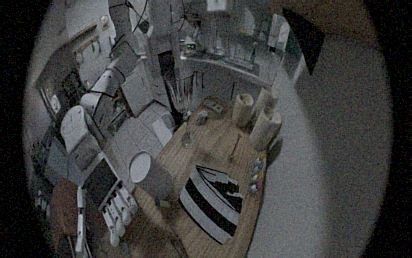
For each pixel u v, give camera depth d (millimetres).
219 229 156
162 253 119
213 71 783
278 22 281
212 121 376
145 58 1169
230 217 173
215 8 666
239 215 176
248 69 719
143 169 145
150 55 397
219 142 316
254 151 296
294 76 233
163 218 171
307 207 70
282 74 372
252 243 155
